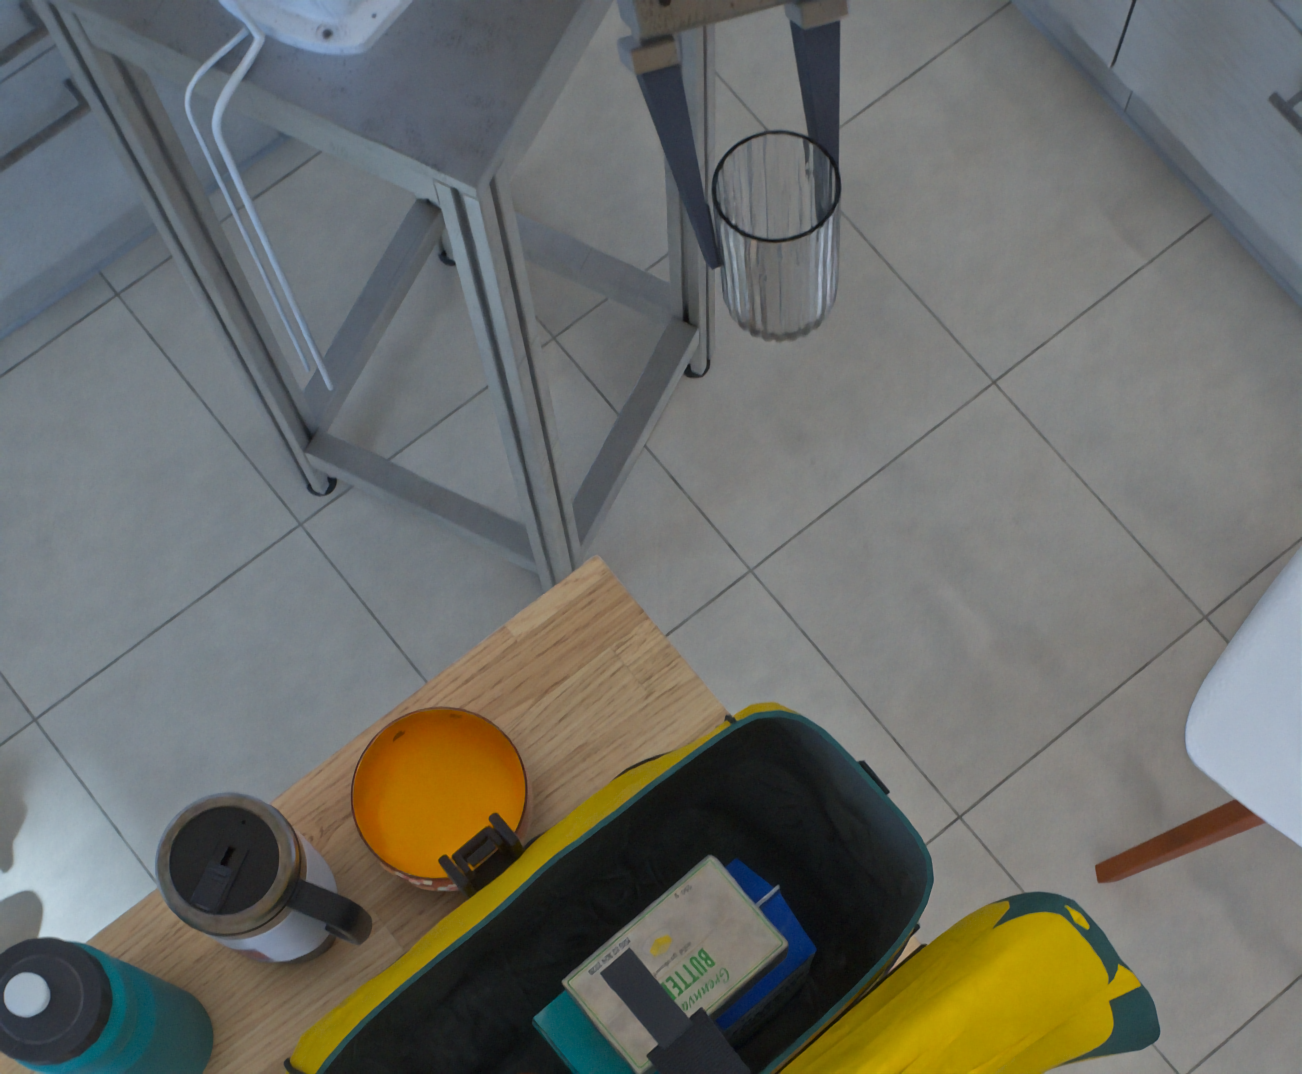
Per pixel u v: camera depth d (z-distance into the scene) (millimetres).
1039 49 2355
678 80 884
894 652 2177
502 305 1451
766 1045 1149
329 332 2265
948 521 2214
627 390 2250
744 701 2164
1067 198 2309
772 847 1109
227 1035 1155
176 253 1685
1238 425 2242
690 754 856
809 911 1126
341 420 2240
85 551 2202
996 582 2197
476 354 2259
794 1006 1155
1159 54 2080
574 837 852
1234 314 2275
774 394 2249
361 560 2200
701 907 884
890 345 2264
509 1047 1141
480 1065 1125
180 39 1314
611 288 2134
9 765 2144
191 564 2199
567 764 1195
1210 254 2292
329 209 2302
